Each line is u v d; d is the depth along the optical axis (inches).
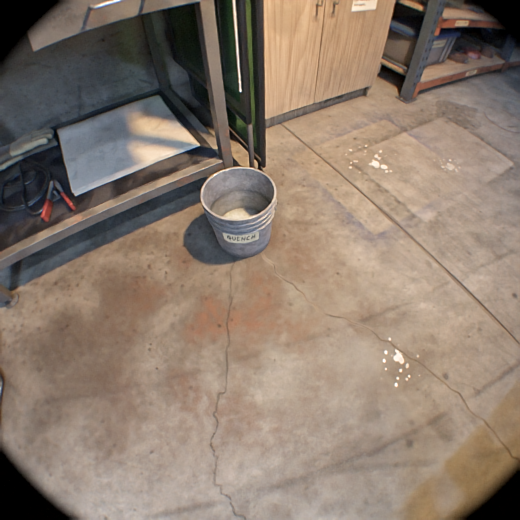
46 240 32.99
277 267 39.66
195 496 25.33
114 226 43.90
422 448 27.36
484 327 34.48
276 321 35.38
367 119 59.91
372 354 33.06
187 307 36.45
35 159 41.28
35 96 42.97
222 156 39.14
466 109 63.99
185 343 33.91
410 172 50.50
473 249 41.19
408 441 27.82
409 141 55.74
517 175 50.90
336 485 25.84
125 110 46.55
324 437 28.35
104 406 29.80
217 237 38.94
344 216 44.72
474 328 34.46
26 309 36.06
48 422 28.48
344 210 45.41
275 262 40.12
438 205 46.07
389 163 51.81
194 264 40.00
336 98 62.16
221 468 26.80
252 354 33.19
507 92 71.51
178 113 46.84
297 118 59.88
